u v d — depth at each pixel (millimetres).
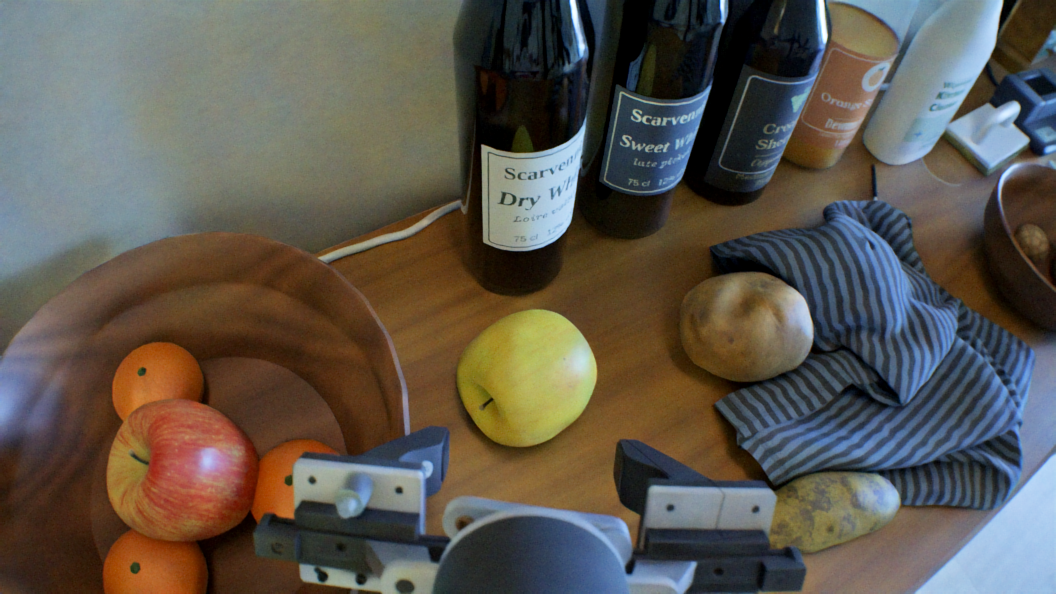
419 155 478
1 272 358
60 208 351
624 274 466
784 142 451
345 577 204
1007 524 1114
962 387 379
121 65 306
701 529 194
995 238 439
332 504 197
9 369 323
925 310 386
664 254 476
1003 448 366
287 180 433
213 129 371
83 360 368
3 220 333
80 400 365
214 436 300
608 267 469
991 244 446
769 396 390
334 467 196
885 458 356
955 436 359
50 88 292
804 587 343
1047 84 583
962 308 417
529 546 152
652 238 485
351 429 378
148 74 320
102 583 319
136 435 292
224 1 311
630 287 459
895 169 540
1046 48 661
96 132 328
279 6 330
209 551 341
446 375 418
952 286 467
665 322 444
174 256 376
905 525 361
